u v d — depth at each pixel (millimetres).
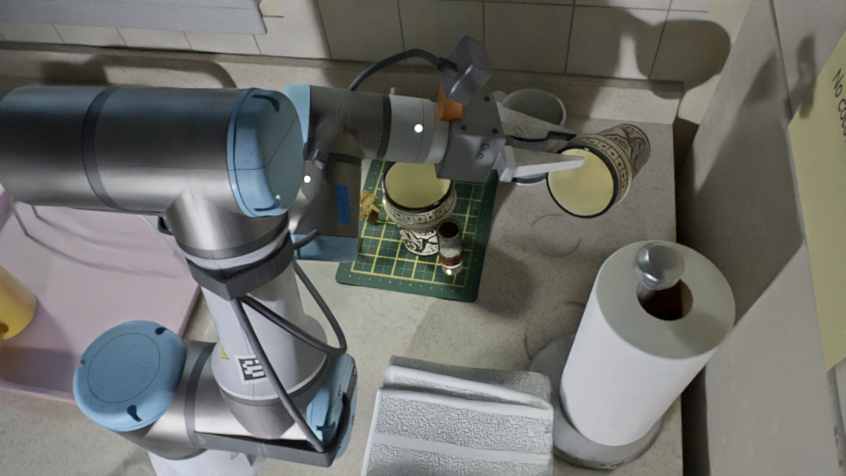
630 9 732
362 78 561
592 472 623
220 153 338
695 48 761
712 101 772
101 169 351
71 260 812
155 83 975
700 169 794
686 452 715
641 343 440
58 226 844
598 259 750
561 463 630
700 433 671
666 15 730
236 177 342
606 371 493
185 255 392
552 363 671
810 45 496
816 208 449
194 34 894
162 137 342
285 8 824
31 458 680
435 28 807
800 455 436
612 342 456
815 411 422
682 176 888
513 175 608
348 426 534
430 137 584
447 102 568
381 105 573
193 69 932
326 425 482
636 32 757
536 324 713
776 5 583
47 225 846
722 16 721
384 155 591
